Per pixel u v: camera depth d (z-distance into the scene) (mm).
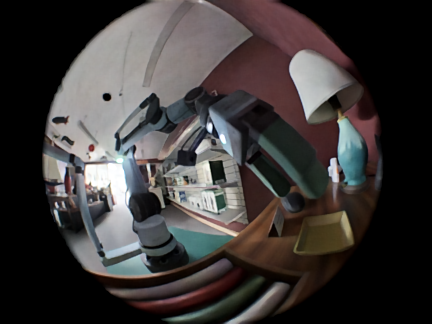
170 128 209
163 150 3998
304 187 50
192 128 1130
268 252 81
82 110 565
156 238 163
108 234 677
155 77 1104
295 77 143
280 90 576
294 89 477
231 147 129
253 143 111
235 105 85
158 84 1278
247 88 827
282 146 59
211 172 905
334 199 91
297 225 108
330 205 88
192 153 149
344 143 80
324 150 380
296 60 101
